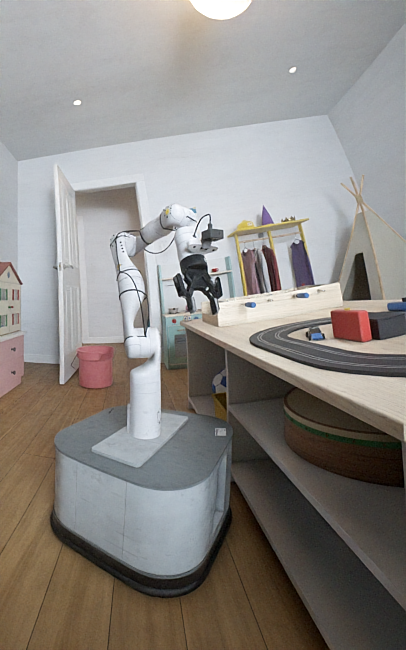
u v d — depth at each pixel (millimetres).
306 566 209
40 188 3625
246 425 546
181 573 294
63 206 2759
